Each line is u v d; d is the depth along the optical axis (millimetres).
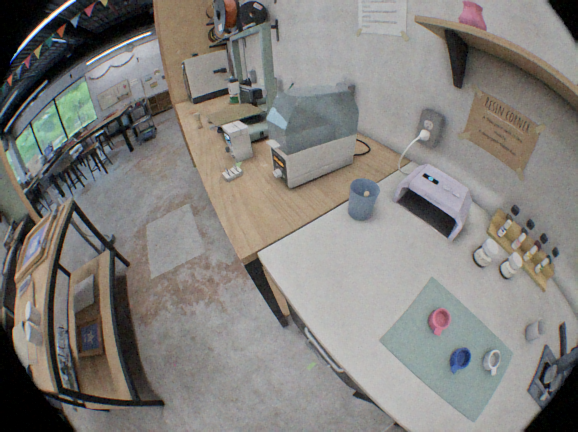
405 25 407
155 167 2517
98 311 736
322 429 556
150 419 419
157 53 4154
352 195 447
